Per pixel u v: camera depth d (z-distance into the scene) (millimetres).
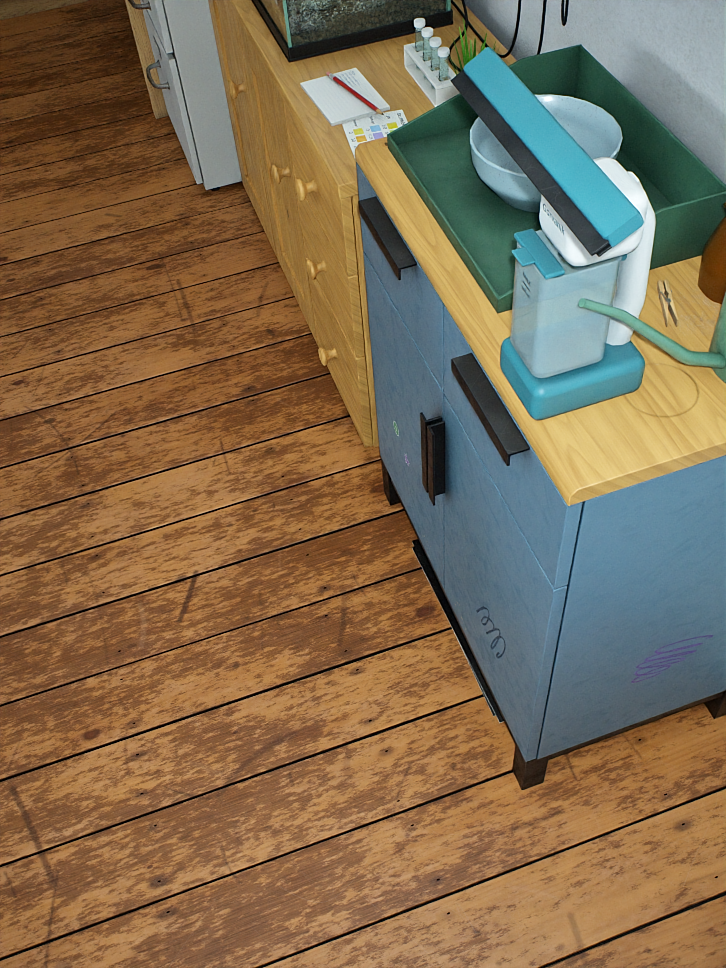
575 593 1118
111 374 2263
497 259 1179
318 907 1488
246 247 2532
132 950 1466
